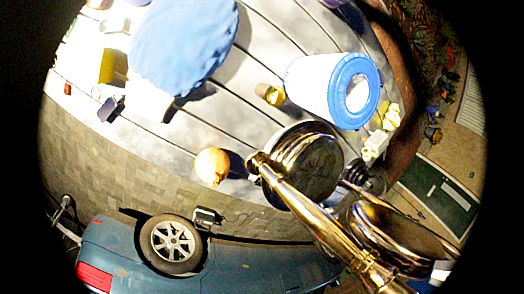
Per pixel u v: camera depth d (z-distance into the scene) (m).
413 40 0.956
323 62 0.161
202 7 0.136
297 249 1.869
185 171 0.296
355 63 0.133
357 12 0.210
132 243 0.703
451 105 1.617
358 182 0.402
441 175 1.670
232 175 0.333
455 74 1.291
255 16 0.192
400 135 1.735
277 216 1.685
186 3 0.127
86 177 0.794
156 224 1.011
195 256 1.003
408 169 2.490
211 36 0.162
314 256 1.857
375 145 0.342
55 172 0.578
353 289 2.740
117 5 0.099
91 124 0.179
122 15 0.108
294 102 0.274
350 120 0.169
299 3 0.191
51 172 0.541
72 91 0.128
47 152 0.458
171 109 0.231
